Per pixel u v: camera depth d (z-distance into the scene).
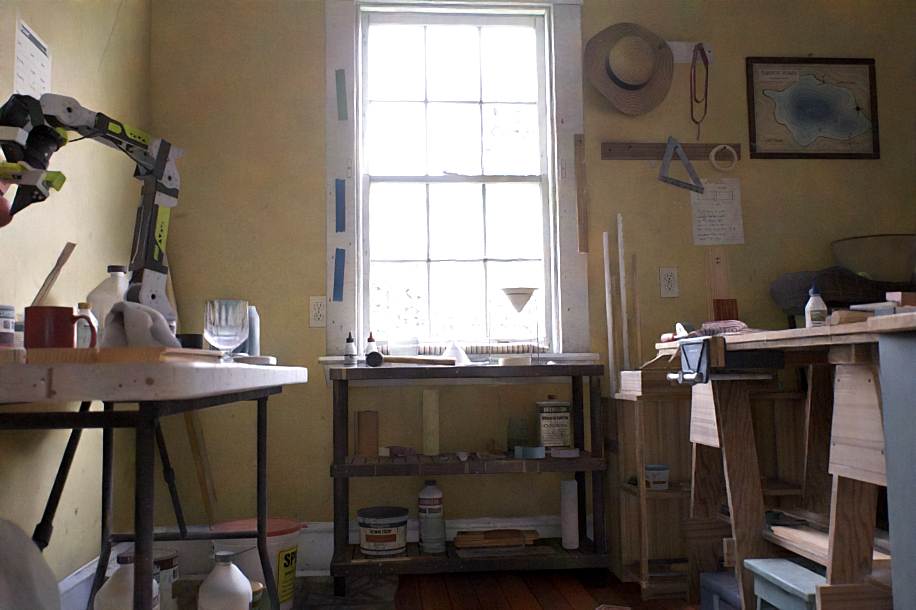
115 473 2.749
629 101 3.259
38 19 2.169
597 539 2.849
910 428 1.302
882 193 3.396
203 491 3.015
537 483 3.193
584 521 3.117
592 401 2.888
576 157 3.253
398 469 2.801
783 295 3.057
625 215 3.304
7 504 1.967
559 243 3.254
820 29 3.431
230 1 3.247
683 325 2.628
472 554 2.871
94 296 2.285
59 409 2.285
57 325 1.403
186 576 3.034
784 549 2.272
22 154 1.614
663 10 3.384
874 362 1.608
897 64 3.446
